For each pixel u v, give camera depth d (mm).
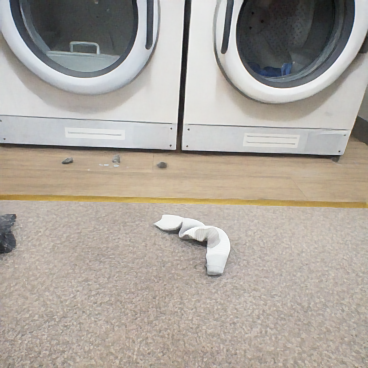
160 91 1062
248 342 532
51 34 1228
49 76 978
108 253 693
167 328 544
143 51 960
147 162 1103
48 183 937
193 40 995
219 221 823
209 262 658
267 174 1080
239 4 919
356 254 746
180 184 981
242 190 973
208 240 712
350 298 630
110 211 831
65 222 780
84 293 597
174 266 671
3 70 1007
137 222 797
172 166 1088
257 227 811
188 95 1074
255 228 807
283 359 511
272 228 811
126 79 998
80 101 1063
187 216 833
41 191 897
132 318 556
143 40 944
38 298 582
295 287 643
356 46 990
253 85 1024
